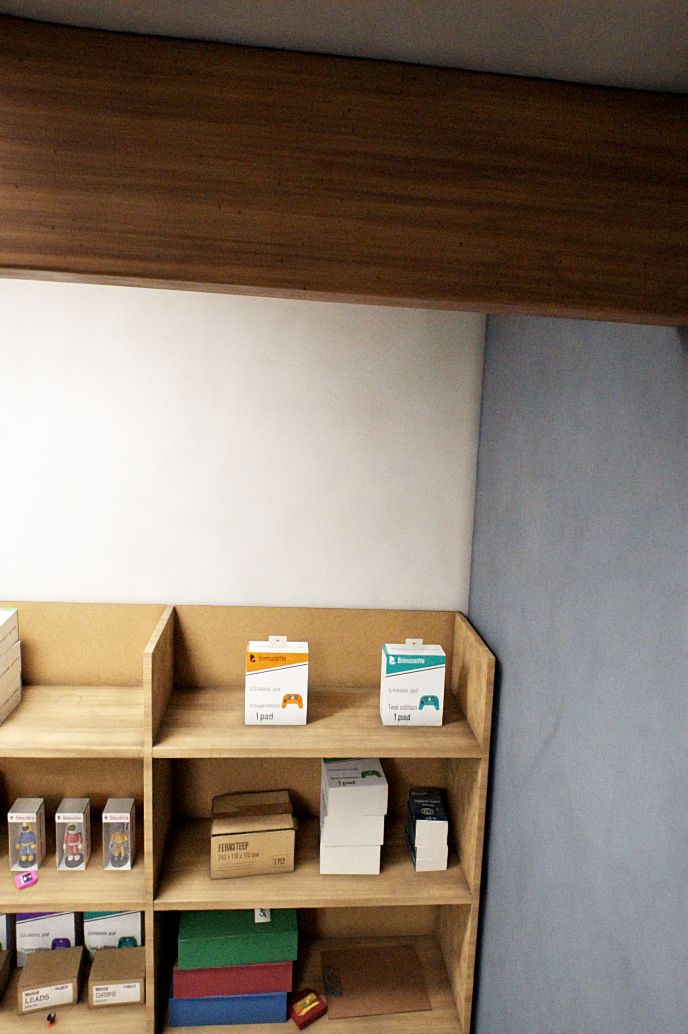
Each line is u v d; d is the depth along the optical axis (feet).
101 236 2.630
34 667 6.467
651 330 3.524
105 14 2.427
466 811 6.273
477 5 2.219
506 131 2.722
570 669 4.422
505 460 5.799
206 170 2.634
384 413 6.487
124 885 5.895
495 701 5.934
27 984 6.122
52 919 6.578
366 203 2.709
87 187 2.600
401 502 6.629
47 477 6.266
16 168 2.566
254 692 5.954
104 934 6.654
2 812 6.640
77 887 5.836
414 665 6.065
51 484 6.279
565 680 4.496
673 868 3.220
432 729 6.102
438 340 6.439
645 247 2.844
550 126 2.736
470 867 6.106
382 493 6.597
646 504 3.540
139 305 6.130
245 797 6.488
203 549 6.504
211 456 6.385
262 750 5.645
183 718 6.036
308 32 2.468
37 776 6.622
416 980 6.712
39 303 6.044
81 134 2.571
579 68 2.611
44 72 2.529
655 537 3.447
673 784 3.238
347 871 6.190
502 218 2.770
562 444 4.624
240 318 6.232
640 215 2.823
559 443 4.675
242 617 6.597
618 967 3.714
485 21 2.315
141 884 5.920
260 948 6.085
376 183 2.702
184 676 6.624
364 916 7.190
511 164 2.743
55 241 2.616
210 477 6.412
